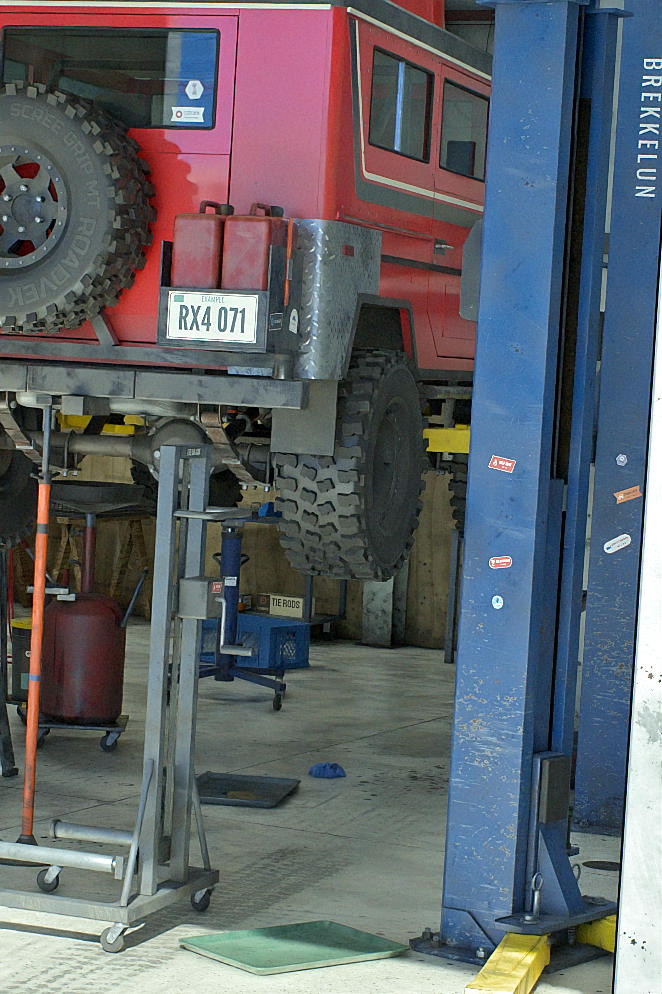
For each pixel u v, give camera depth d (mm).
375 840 9478
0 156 8435
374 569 8937
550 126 7526
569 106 7539
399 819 9945
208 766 10957
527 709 7613
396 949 7610
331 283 8478
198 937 7628
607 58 7694
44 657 11258
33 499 9745
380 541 8978
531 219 7568
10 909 7975
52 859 7650
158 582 7594
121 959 7405
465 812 7727
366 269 8827
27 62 9910
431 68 9422
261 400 8424
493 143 7645
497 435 7646
